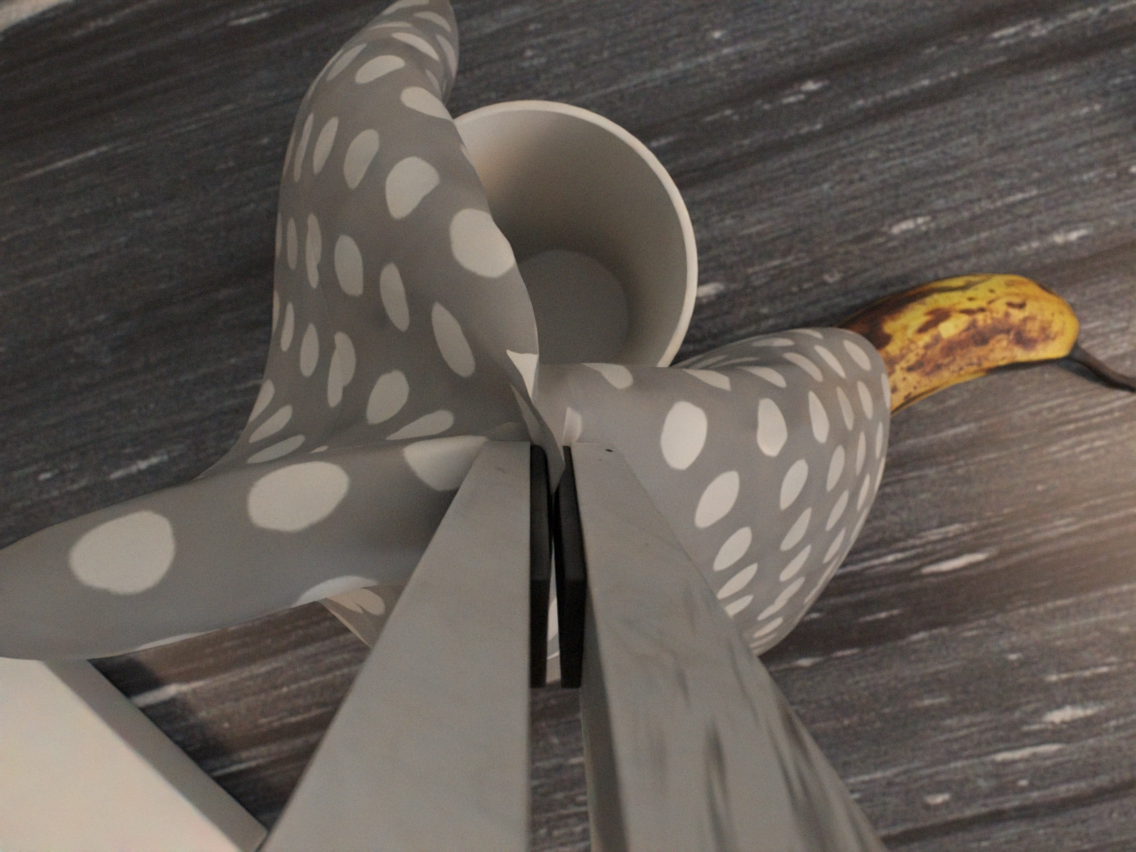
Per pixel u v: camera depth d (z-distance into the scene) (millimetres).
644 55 268
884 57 262
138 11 282
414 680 50
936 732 273
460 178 109
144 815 279
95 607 82
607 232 230
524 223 236
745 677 52
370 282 126
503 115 166
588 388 97
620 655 54
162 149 284
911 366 233
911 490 269
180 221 285
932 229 264
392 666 52
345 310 136
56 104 286
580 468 88
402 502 91
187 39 281
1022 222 261
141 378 290
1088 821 271
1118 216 259
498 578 63
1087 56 257
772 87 265
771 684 51
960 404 266
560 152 185
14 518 297
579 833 286
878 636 273
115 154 286
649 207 181
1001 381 265
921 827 275
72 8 284
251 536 87
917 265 265
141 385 290
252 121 281
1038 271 262
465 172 111
